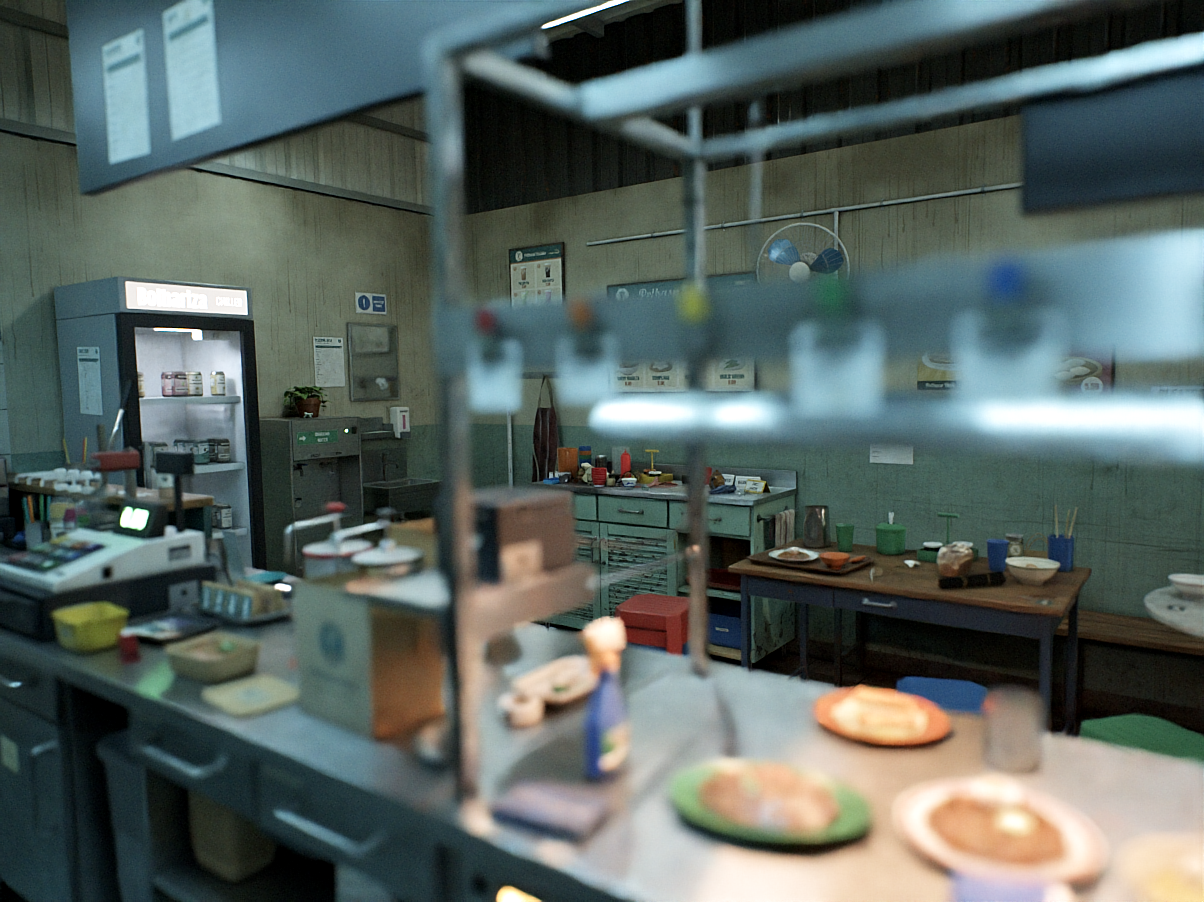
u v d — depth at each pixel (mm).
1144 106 1217
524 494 1388
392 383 5509
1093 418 904
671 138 1529
